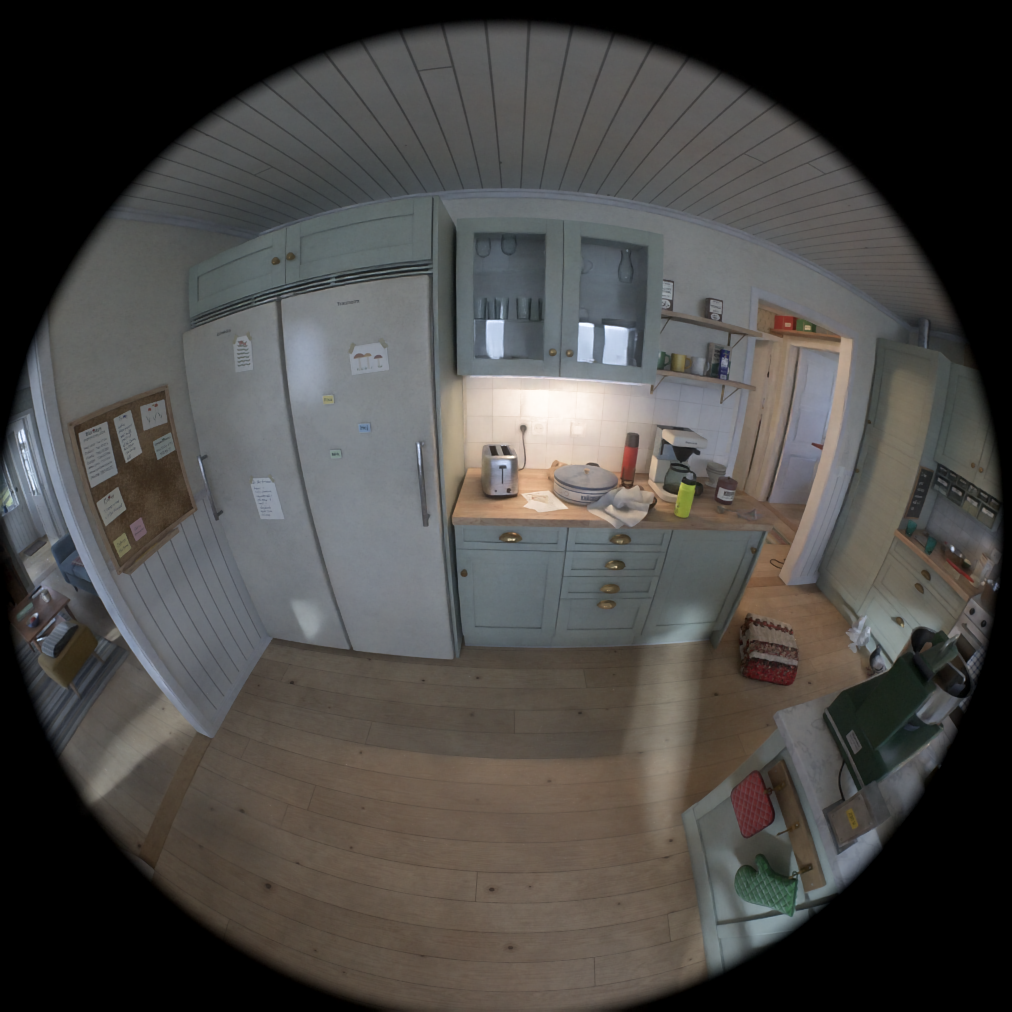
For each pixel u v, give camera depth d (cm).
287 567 160.7
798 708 64.2
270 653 182.6
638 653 193.0
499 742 146.3
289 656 182.9
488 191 128.2
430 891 82.4
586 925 68.3
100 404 69.1
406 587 162.5
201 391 117.5
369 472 135.6
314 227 92.4
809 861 34.9
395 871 88.4
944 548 112.5
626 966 48.7
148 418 96.1
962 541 99.4
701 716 149.9
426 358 114.7
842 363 159.6
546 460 199.7
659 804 112.3
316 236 95.0
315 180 92.0
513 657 193.6
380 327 109.2
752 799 64.2
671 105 44.0
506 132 74.9
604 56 29.8
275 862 78.8
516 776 130.7
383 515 144.7
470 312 135.3
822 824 35.2
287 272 100.6
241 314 103.1
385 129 65.8
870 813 24.9
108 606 80.5
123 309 66.7
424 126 67.7
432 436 128.5
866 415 166.6
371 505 142.6
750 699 153.3
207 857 67.3
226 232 106.6
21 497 221.0
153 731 111.9
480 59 34.7
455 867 92.8
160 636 104.6
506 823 111.0
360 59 28.2
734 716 146.0
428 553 152.8
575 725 153.6
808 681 154.0
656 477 175.5
